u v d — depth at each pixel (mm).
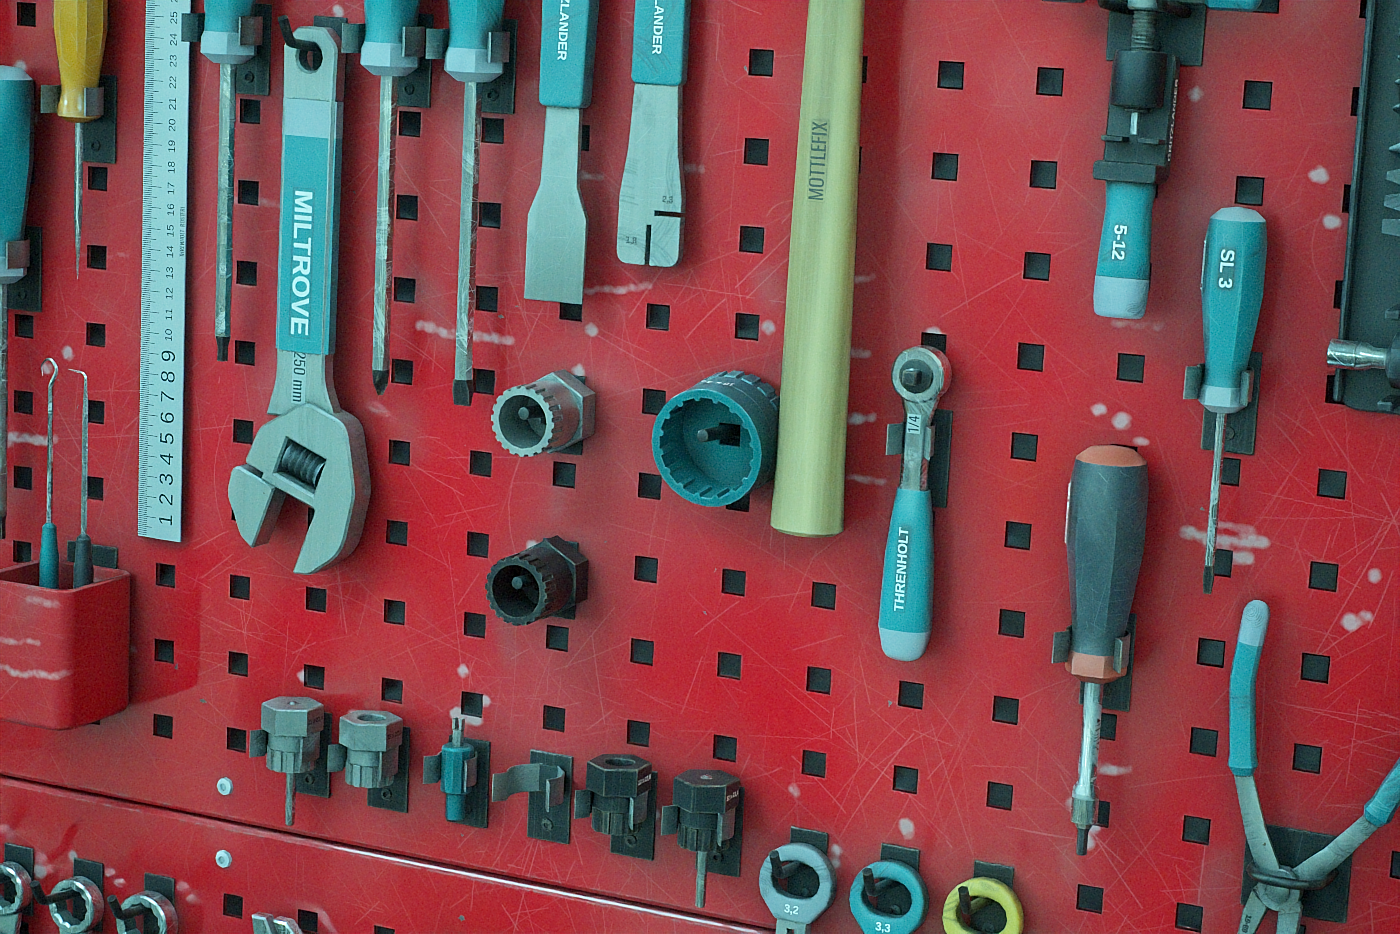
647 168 1243
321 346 1319
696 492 1231
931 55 1195
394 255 1318
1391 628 1147
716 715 1281
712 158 1244
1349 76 1123
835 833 1264
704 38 1238
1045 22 1172
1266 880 1153
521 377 1299
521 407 1277
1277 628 1167
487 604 1323
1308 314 1143
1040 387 1195
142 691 1414
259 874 1400
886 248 1216
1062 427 1194
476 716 1335
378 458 1337
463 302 1280
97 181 1405
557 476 1319
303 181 1310
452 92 1294
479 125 1268
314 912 1389
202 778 1406
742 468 1246
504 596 1281
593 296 1278
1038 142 1181
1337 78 1126
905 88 1202
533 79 1275
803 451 1206
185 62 1345
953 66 1211
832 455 1206
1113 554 1158
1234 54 1141
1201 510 1173
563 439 1265
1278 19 1132
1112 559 1159
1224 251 1127
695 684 1283
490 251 1297
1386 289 1124
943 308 1208
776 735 1270
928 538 1209
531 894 1335
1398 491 1138
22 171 1375
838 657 1252
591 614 1301
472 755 1326
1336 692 1160
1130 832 1206
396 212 1315
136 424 1393
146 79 1355
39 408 1417
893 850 1252
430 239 1309
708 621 1276
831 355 1198
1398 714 1151
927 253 1208
